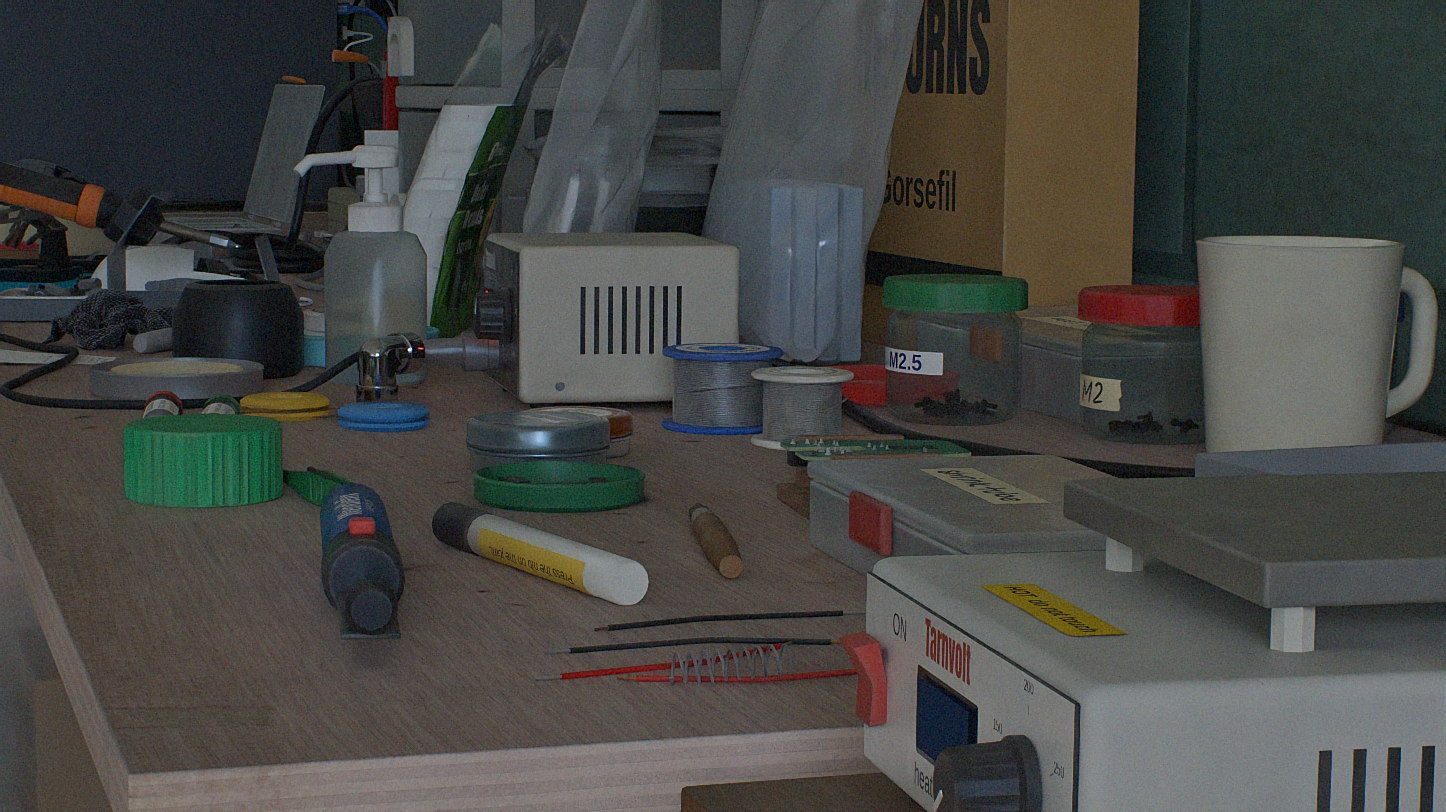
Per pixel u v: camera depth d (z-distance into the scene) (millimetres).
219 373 1256
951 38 1455
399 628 692
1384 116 1278
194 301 1348
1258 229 1393
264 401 1187
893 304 1198
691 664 696
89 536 884
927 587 536
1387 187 1277
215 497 946
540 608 771
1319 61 1332
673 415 1179
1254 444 1058
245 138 3051
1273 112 1375
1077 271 1417
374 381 1233
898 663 546
